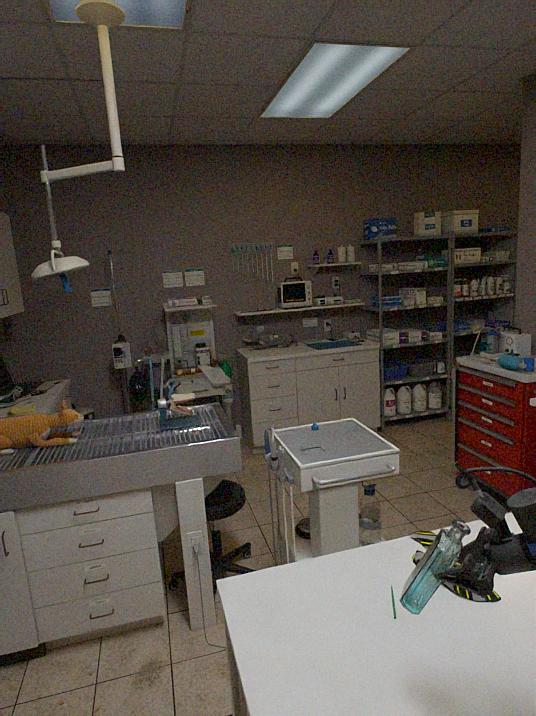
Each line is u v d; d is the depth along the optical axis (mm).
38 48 2236
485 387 2977
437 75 2894
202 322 4268
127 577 2097
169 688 1897
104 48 1964
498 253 4606
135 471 2005
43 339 4049
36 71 2478
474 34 2387
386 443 1837
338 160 4444
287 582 1233
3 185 3781
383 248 4710
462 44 2493
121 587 2098
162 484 2106
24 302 3963
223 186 4217
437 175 4727
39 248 3923
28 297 3964
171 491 2122
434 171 4711
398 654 986
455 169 4766
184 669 1983
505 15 2214
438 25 2268
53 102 2923
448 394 4675
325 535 1757
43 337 4046
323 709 875
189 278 4273
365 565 1281
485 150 4816
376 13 2120
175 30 2140
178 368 4388
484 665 946
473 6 2116
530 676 915
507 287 4667
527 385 2661
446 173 4748
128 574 2096
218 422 2476
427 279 4854
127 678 1958
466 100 3402
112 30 2116
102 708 1829
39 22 2011
